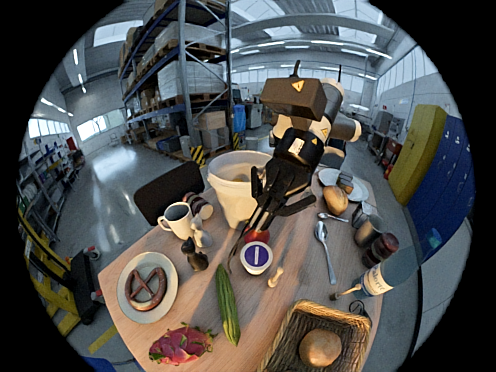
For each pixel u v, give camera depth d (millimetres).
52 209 994
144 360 102
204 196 533
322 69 6350
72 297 340
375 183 2002
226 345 170
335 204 417
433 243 71
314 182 615
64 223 1086
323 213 441
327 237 363
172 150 2708
